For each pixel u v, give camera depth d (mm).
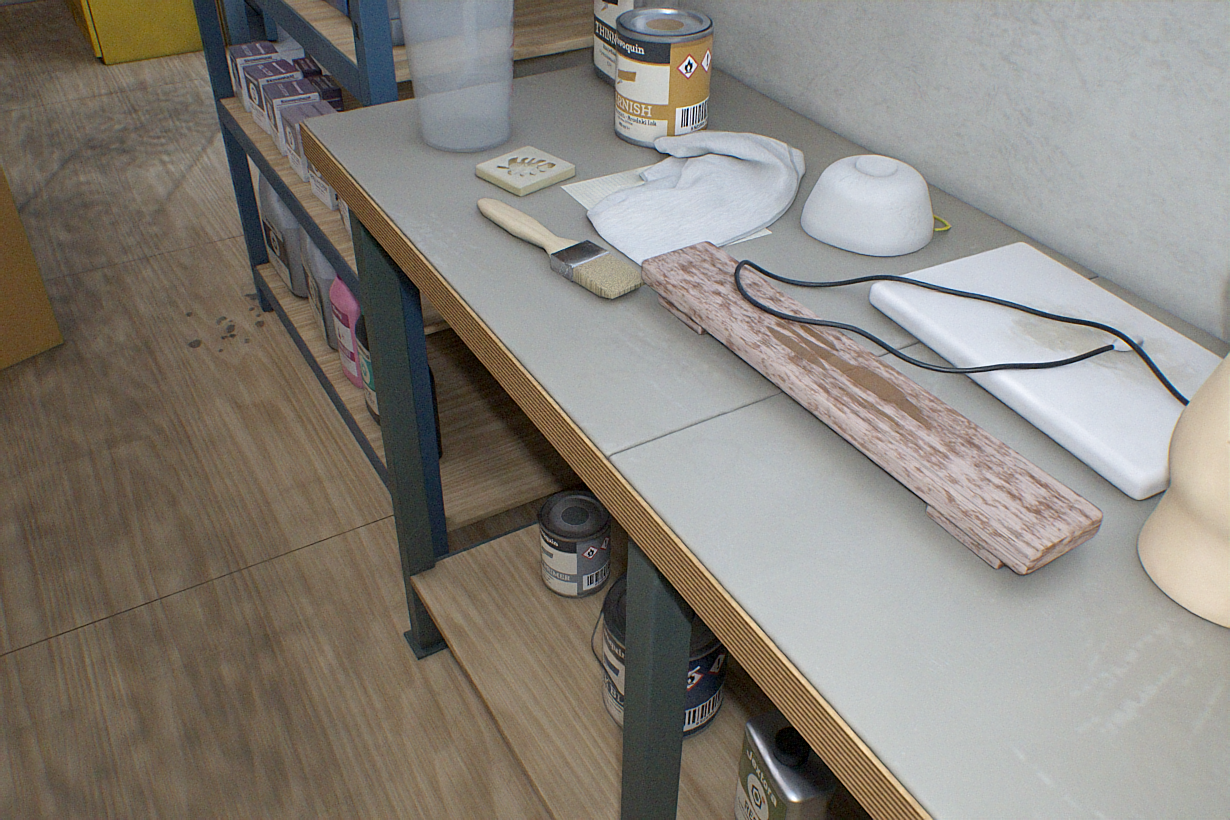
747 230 979
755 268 885
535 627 1490
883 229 938
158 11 3704
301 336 2158
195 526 1887
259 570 1804
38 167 3051
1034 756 540
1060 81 912
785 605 619
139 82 3588
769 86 1255
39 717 1564
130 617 1718
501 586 1551
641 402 773
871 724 554
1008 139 978
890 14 1057
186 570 1802
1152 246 884
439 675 1634
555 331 846
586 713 1377
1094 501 694
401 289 1438
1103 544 662
